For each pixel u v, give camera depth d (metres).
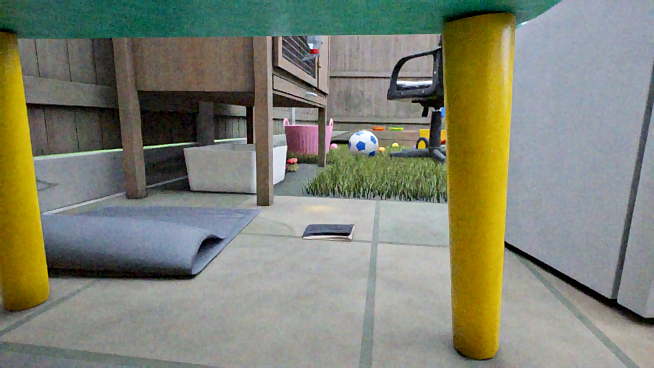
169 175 1.542
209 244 0.743
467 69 0.309
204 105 1.763
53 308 0.484
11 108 0.410
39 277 0.485
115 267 0.577
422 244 0.780
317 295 0.537
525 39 0.696
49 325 0.445
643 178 0.464
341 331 0.445
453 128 0.337
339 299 0.527
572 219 0.581
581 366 0.389
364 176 1.581
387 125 5.120
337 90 5.127
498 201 0.342
